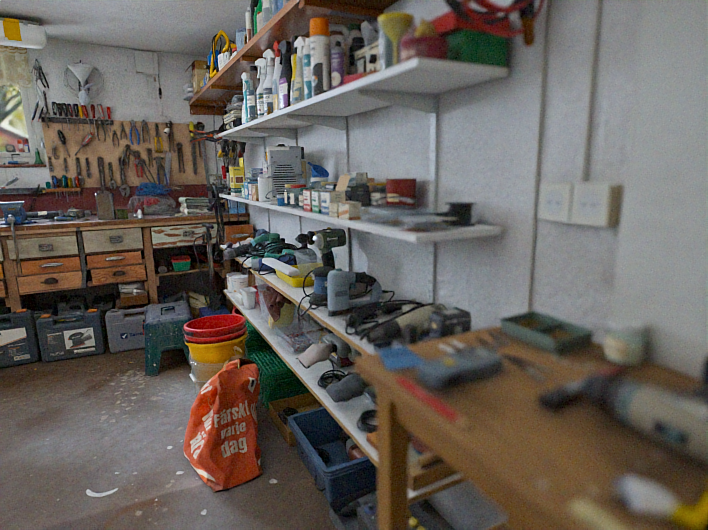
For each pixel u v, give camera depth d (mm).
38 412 2341
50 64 3306
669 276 783
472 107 1247
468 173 1290
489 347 899
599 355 853
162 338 2740
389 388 752
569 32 964
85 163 3494
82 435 2130
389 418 831
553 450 570
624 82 873
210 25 2955
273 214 3009
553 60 1006
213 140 2992
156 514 1632
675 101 745
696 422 532
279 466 1886
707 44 697
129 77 3546
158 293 3923
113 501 1699
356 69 1469
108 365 2899
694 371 764
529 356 853
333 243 1832
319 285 1717
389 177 1669
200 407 2012
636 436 597
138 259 3284
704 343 746
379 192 1619
